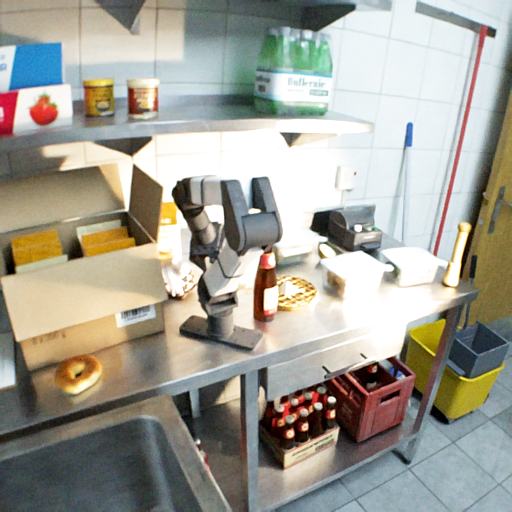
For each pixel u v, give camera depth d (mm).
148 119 871
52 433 696
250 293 1204
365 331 1172
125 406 785
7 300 696
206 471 699
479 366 1922
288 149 1401
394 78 1490
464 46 1590
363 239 1513
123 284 845
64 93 735
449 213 2088
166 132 872
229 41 1093
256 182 755
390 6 1012
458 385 1963
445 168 1905
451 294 1375
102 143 1037
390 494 1774
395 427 1802
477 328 2131
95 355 891
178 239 1167
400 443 1747
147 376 866
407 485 1824
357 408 1623
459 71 1648
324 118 1134
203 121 910
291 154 1417
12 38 753
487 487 1862
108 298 827
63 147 976
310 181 1521
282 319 1118
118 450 779
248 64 1164
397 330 1265
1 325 914
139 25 925
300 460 1575
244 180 756
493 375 2040
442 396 2080
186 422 1650
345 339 1138
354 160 1587
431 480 1863
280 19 1139
